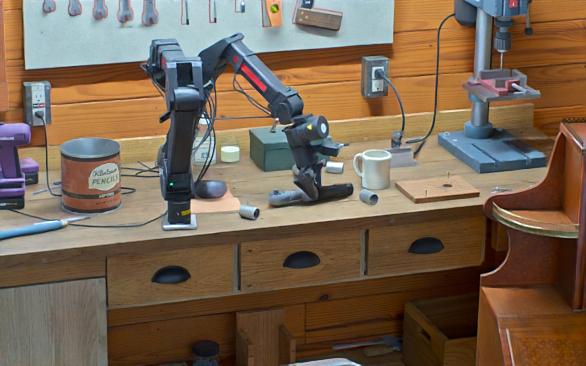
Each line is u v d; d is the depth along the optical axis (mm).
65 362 4227
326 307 5108
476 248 4515
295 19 4734
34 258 4080
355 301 5134
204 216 4324
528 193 3882
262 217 4322
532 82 5094
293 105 4358
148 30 4611
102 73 4642
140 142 4720
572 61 5116
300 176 4349
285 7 4720
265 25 4718
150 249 4173
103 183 4300
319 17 4745
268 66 4797
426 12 4905
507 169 4701
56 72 4598
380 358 5030
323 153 4379
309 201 4443
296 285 4395
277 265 4336
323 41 4791
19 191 4335
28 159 4568
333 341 5156
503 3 4610
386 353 5064
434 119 4912
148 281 4231
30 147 4629
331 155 4376
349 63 4876
